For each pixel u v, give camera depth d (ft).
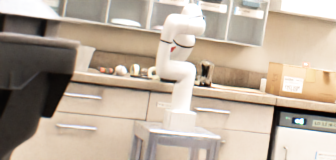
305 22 15.312
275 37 15.121
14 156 12.149
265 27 14.402
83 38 14.023
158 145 12.815
